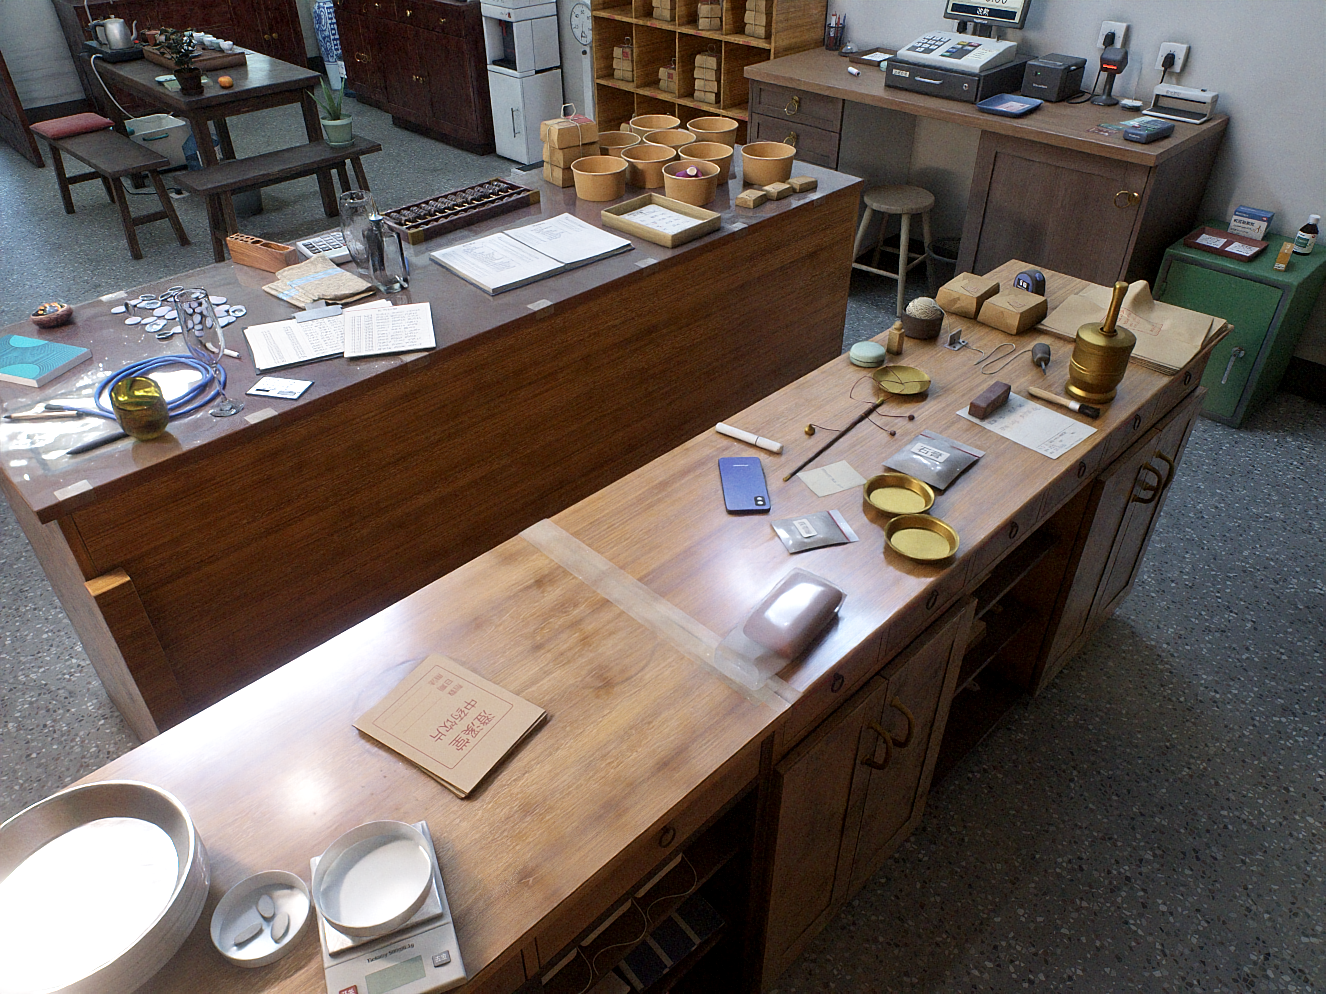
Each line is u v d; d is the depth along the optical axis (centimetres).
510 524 221.3
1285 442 330.2
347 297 202.0
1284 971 183.7
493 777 116.9
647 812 112.6
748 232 237.1
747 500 160.2
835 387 191.7
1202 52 330.9
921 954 187.1
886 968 185.0
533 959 110.4
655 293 222.8
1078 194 326.9
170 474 157.9
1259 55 319.5
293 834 110.8
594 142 259.2
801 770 139.2
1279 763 222.5
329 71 724.5
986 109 337.7
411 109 627.5
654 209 242.4
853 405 186.0
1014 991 181.2
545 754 119.6
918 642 156.0
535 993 114.4
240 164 446.0
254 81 462.5
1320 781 218.4
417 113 623.0
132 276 454.8
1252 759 223.5
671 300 227.9
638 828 110.9
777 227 244.8
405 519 198.1
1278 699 238.0
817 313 275.1
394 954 96.7
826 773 148.6
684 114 474.1
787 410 184.8
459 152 605.0
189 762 119.2
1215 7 322.6
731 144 280.0
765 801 140.4
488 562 149.4
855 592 142.9
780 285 256.5
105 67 491.3
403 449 190.0
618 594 143.1
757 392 270.6
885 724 157.6
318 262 214.1
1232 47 324.0
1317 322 340.6
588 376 218.7
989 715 223.7
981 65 342.7
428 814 112.7
